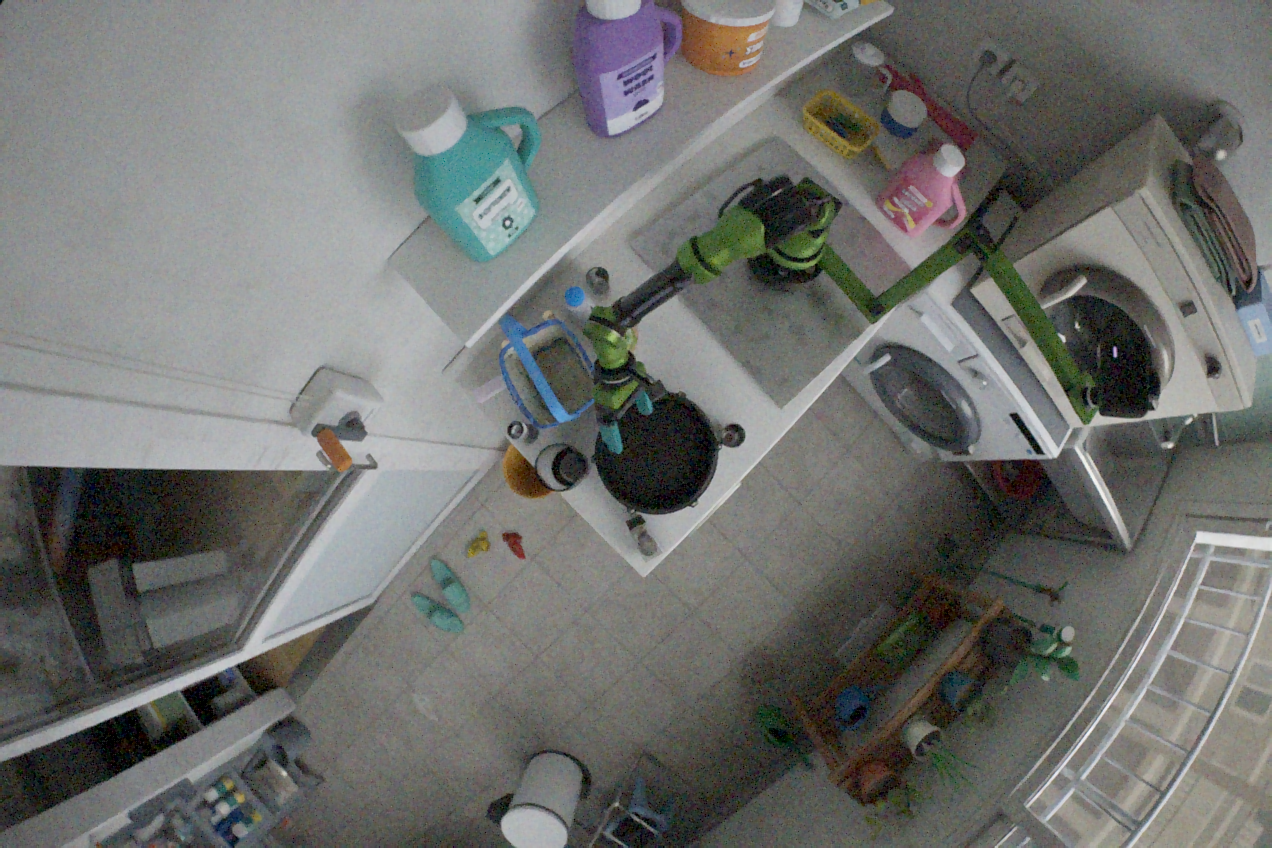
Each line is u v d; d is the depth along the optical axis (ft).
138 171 0.626
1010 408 3.455
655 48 1.442
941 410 5.247
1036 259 2.413
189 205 0.872
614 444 2.744
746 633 6.048
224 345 1.390
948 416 4.876
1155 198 1.260
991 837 2.552
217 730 4.414
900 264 3.174
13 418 0.524
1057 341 1.621
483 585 6.198
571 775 5.673
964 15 2.257
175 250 0.927
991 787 2.903
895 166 3.243
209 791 4.036
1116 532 3.256
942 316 3.446
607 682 6.088
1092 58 1.589
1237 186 1.044
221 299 1.239
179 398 1.313
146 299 0.924
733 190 3.240
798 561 6.060
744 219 1.683
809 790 4.958
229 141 0.845
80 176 0.445
